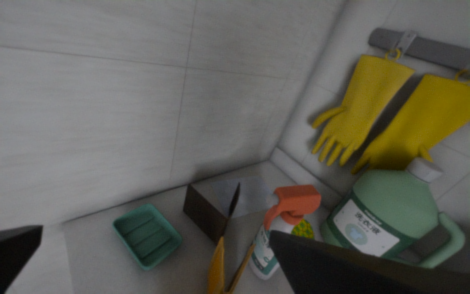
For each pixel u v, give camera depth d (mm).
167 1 272
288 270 69
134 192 437
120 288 315
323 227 519
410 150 423
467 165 398
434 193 441
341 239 463
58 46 232
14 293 397
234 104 470
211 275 340
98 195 385
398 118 434
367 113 475
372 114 465
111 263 339
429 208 354
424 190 362
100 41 253
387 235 393
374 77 454
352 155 552
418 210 355
